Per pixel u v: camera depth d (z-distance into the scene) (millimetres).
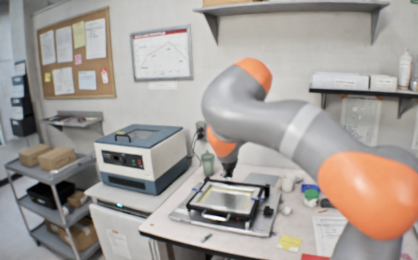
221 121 593
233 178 1405
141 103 1736
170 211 1118
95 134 1991
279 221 1006
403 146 1214
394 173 383
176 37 1506
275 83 1385
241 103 579
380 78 1028
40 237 1923
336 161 447
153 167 1276
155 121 1735
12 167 1680
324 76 1097
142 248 1330
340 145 455
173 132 1459
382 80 1026
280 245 864
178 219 1029
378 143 1264
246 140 603
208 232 968
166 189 1404
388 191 368
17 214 2473
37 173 1631
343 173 429
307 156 502
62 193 1833
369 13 1103
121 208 1353
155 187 1301
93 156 1863
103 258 1942
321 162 474
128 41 1637
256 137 574
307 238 887
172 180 1464
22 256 1833
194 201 1046
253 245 880
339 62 1231
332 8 1090
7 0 2821
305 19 1230
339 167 439
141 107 1745
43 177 1569
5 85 3118
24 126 2044
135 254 1374
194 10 1169
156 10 1504
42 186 2011
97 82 1821
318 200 1128
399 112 1176
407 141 1198
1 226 2212
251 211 954
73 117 2011
